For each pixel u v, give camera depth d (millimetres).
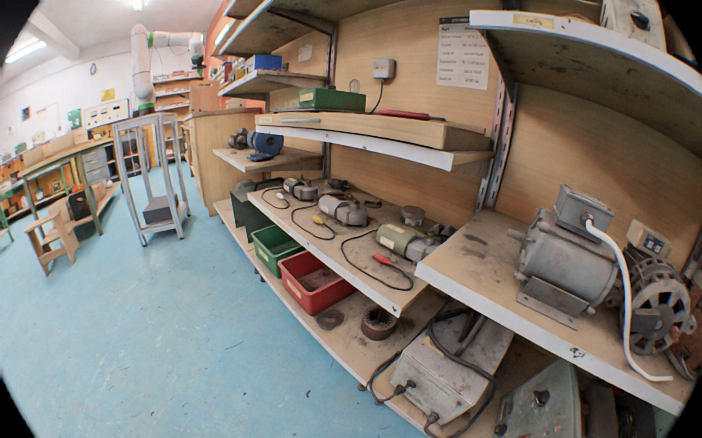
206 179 1551
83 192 1022
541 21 138
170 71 2980
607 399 156
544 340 206
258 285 1061
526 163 501
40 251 553
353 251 580
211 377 582
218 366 631
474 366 351
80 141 882
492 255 374
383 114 536
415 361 399
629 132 231
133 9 1204
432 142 322
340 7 638
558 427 151
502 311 254
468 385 331
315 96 566
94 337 494
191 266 1110
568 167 407
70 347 367
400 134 360
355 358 582
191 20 2362
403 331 677
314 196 854
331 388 631
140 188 2323
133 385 422
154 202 1307
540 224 234
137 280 905
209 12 2294
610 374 116
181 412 423
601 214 169
